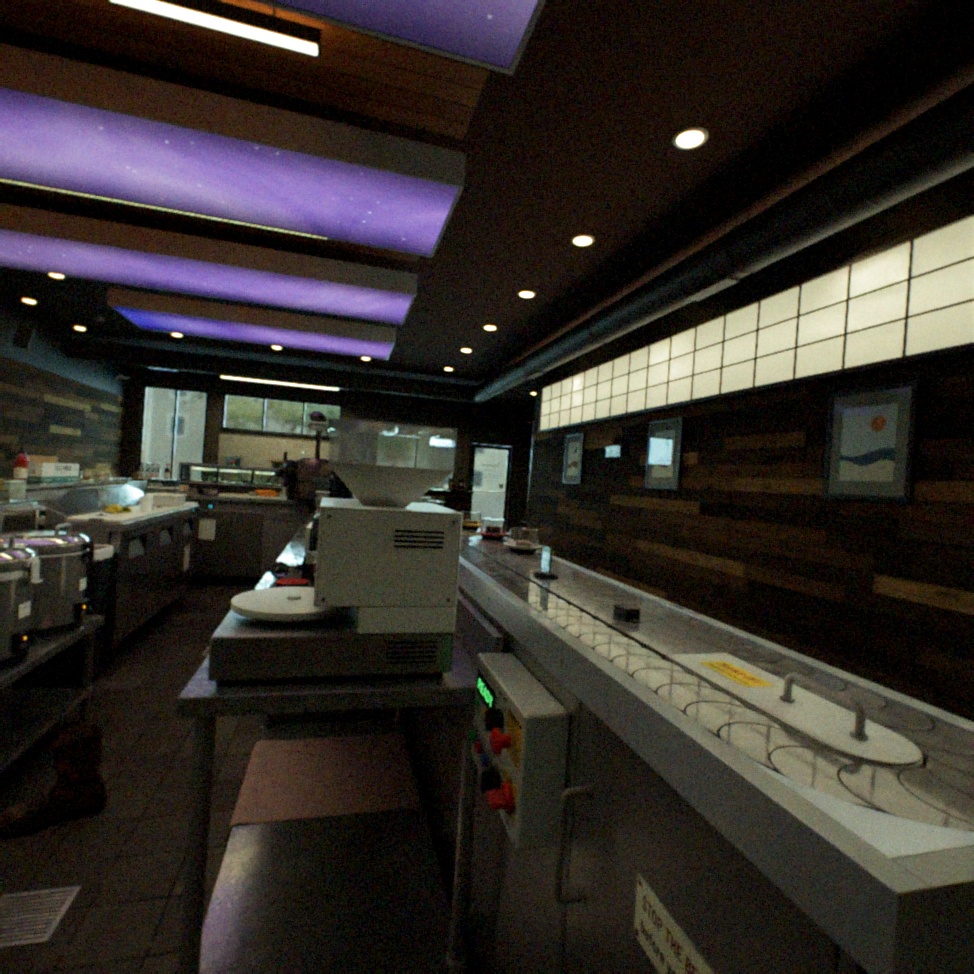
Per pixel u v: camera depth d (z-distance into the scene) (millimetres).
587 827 802
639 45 2026
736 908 512
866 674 2860
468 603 1481
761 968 479
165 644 3785
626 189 3001
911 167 2150
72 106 2159
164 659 3501
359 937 1257
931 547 2591
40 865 1695
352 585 1137
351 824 1658
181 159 2486
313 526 2065
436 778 1845
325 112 2530
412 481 1213
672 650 883
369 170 2469
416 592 1176
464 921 1207
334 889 1396
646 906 645
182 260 3743
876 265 2898
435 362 7859
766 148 2568
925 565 2609
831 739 589
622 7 1872
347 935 1260
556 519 7013
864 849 404
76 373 7882
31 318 6673
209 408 10112
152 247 3622
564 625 1009
